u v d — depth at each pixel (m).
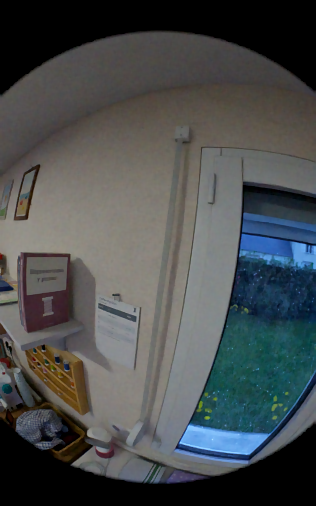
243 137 0.339
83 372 0.553
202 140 0.382
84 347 0.542
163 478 0.303
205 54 0.231
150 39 0.192
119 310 0.470
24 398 0.605
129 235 0.462
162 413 0.422
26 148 0.787
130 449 0.461
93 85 0.386
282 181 0.295
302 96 0.236
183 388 0.380
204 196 0.385
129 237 0.462
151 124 0.441
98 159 0.519
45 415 0.490
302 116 0.256
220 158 0.350
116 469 0.330
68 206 0.571
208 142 0.376
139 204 0.451
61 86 0.351
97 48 0.208
